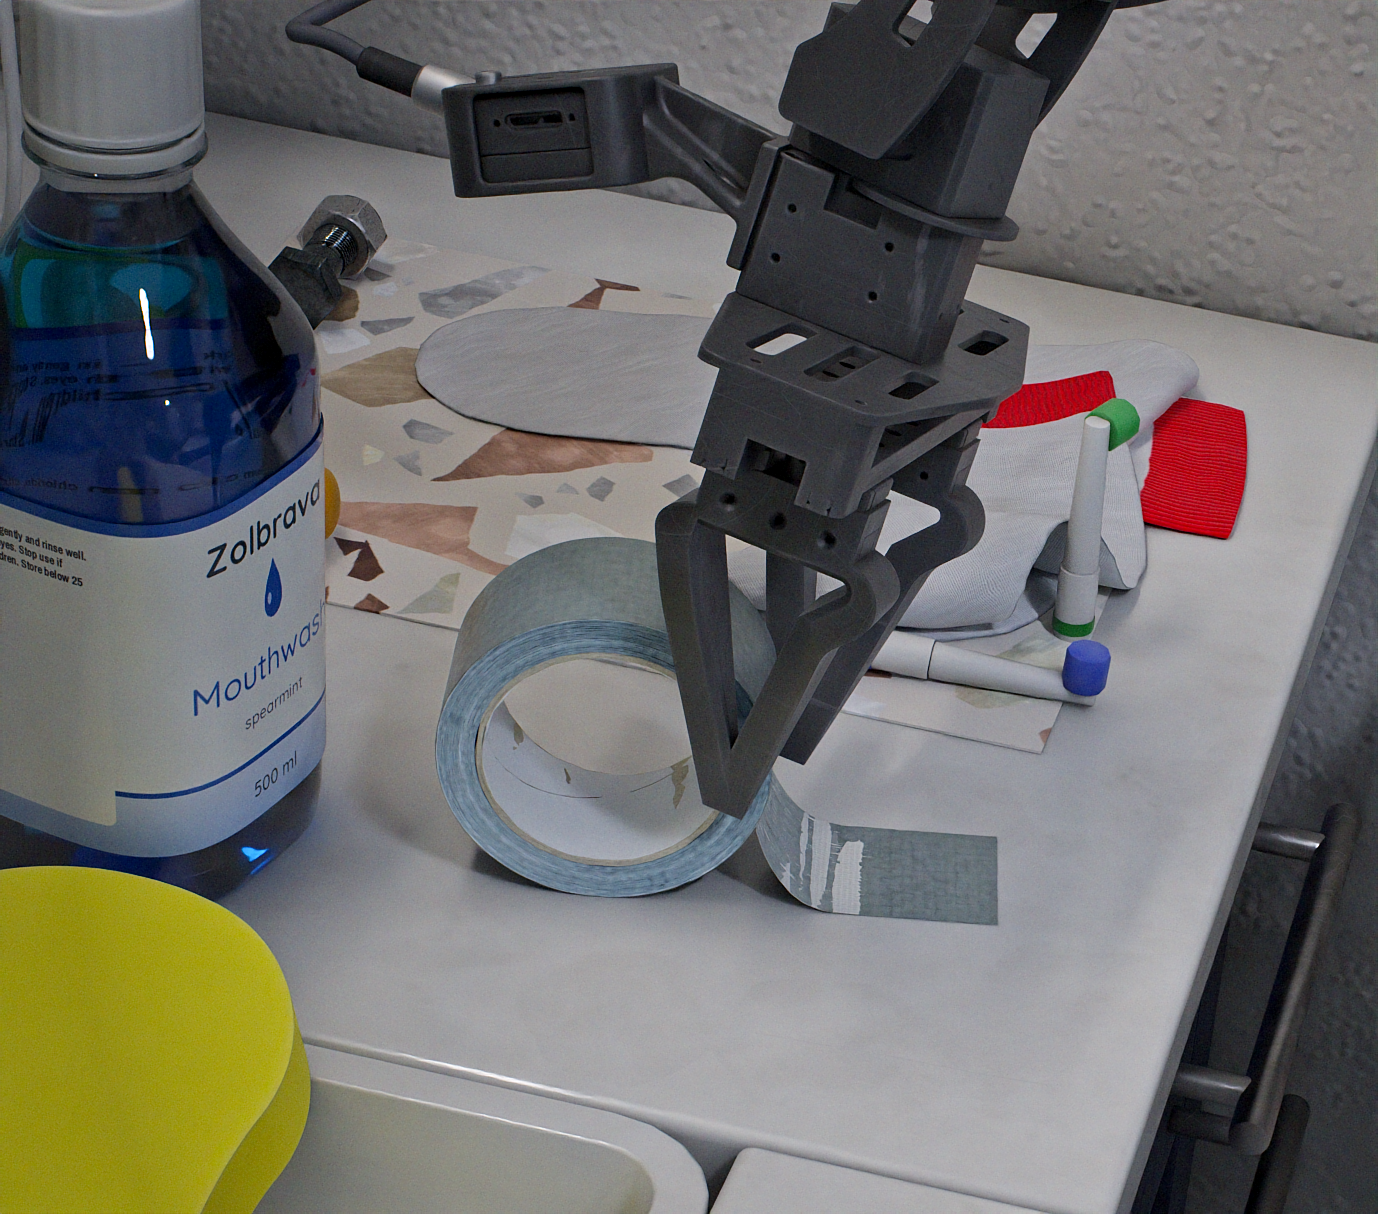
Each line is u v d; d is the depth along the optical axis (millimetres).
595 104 847
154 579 824
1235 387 1165
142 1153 789
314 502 862
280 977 809
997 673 997
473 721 878
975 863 937
